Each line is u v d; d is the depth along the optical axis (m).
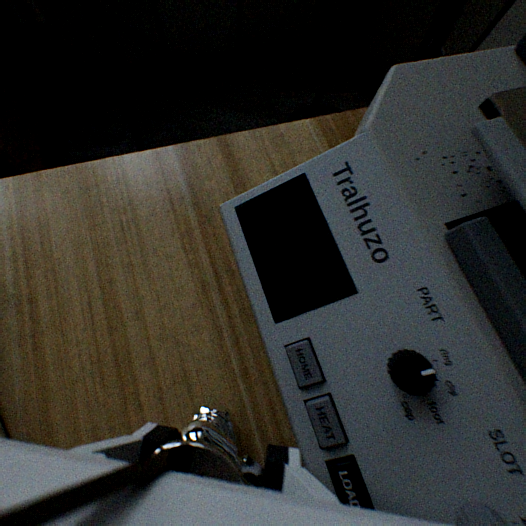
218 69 1.243
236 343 0.175
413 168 0.147
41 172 0.195
